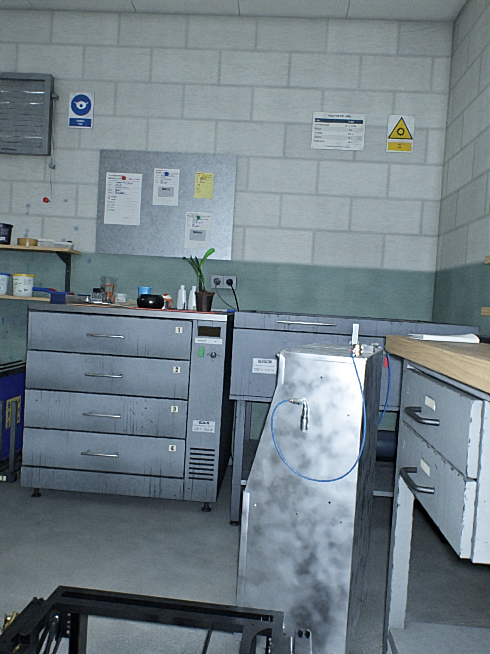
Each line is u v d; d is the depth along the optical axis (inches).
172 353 94.99
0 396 110.15
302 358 57.61
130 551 80.49
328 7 116.90
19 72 126.06
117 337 93.76
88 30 124.73
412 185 121.55
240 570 60.43
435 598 72.39
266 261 124.15
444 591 74.36
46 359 96.41
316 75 121.96
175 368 95.03
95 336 94.08
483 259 93.38
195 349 94.71
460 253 105.53
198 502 101.65
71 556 77.87
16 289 120.62
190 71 123.65
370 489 68.98
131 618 50.14
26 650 51.83
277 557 58.97
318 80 121.98
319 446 57.19
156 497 96.09
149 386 95.45
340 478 55.90
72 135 125.83
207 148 124.04
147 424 95.72
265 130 123.09
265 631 48.87
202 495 95.57
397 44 120.64
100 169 125.12
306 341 88.58
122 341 95.45
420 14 117.51
